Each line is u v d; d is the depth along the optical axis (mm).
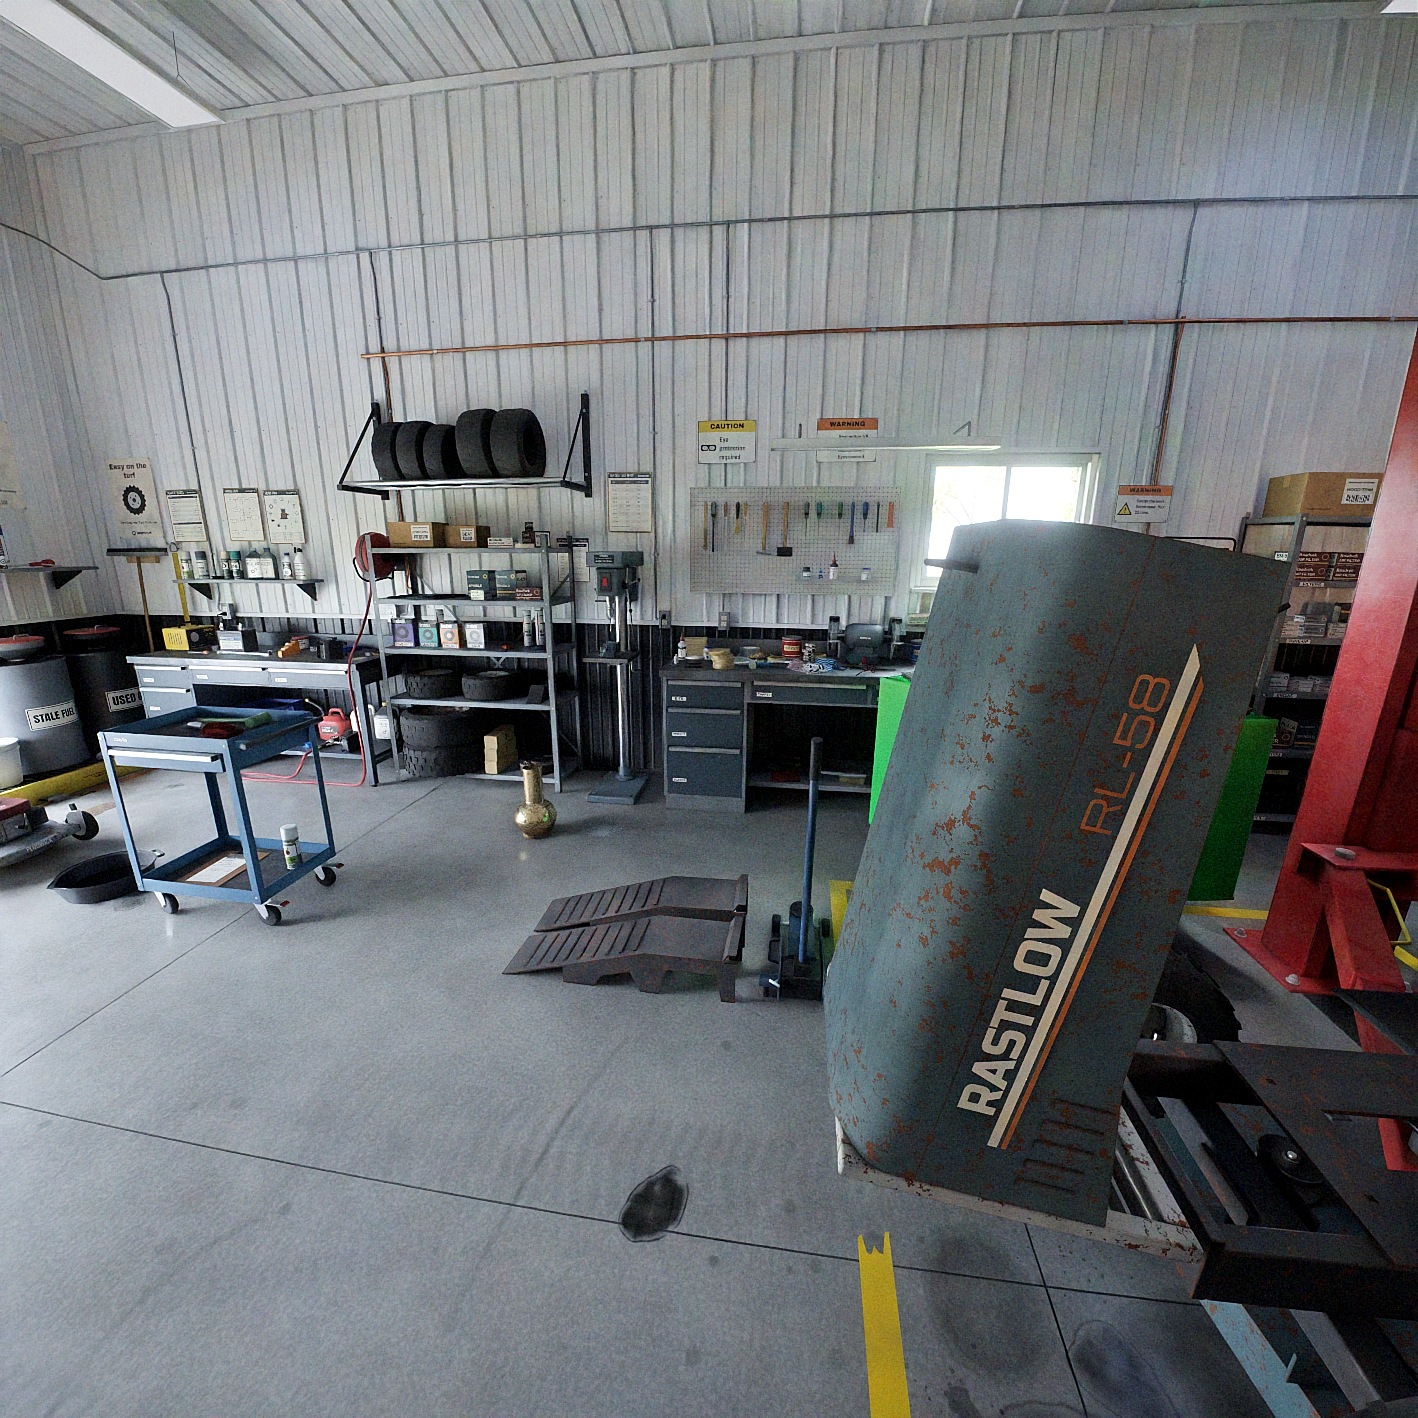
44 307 4125
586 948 2325
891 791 876
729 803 3743
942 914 670
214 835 3396
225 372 4129
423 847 3296
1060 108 3116
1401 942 1614
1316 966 2250
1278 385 3285
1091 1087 680
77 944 2430
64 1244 1355
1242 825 2268
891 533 3744
